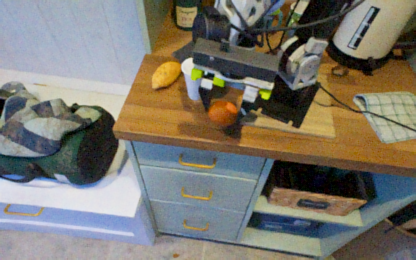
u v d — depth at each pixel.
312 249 1.267
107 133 0.949
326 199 0.900
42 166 0.885
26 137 0.831
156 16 0.843
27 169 0.872
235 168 0.774
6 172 0.949
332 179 1.006
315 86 0.736
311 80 0.642
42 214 1.155
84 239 1.362
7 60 1.337
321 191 0.937
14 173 0.943
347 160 0.624
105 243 1.352
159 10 0.869
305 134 0.655
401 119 0.686
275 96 0.687
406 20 0.736
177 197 0.979
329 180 1.014
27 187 1.001
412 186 0.757
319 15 0.535
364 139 0.658
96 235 1.321
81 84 1.340
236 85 0.538
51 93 1.294
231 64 0.390
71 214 1.117
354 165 0.636
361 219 0.969
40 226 1.261
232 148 0.647
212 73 0.568
